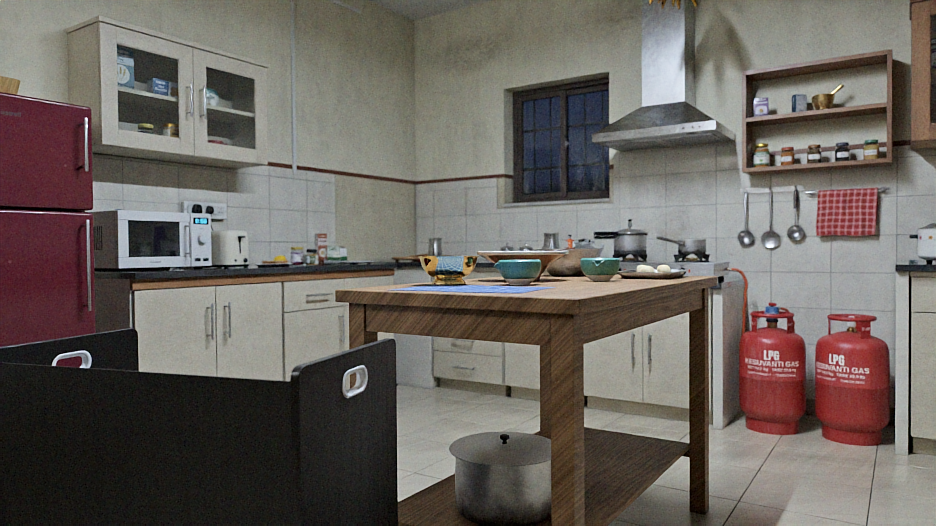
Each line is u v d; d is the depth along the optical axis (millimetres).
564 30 4440
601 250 4175
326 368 1208
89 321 2470
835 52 3551
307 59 4237
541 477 1665
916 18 3095
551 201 4509
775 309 3357
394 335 4593
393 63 4949
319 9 4322
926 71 3078
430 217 5097
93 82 2901
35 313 2317
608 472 2050
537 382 3984
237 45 3793
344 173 4520
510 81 4683
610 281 2029
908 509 2339
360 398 1334
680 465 2831
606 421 3568
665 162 4069
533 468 1651
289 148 4116
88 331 2468
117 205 3210
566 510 1397
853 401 3066
